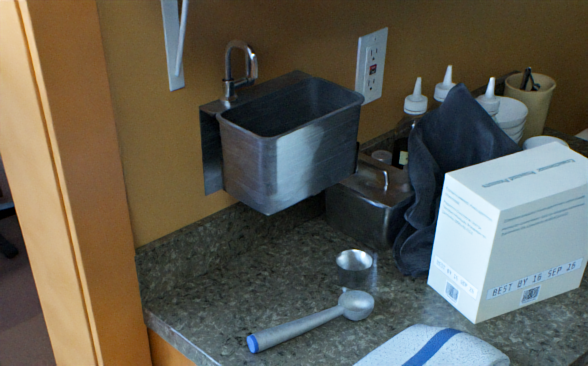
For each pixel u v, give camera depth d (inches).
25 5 34.21
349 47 50.14
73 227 41.32
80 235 41.73
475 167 44.16
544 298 47.10
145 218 45.18
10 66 37.63
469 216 42.92
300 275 49.57
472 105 50.51
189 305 47.28
